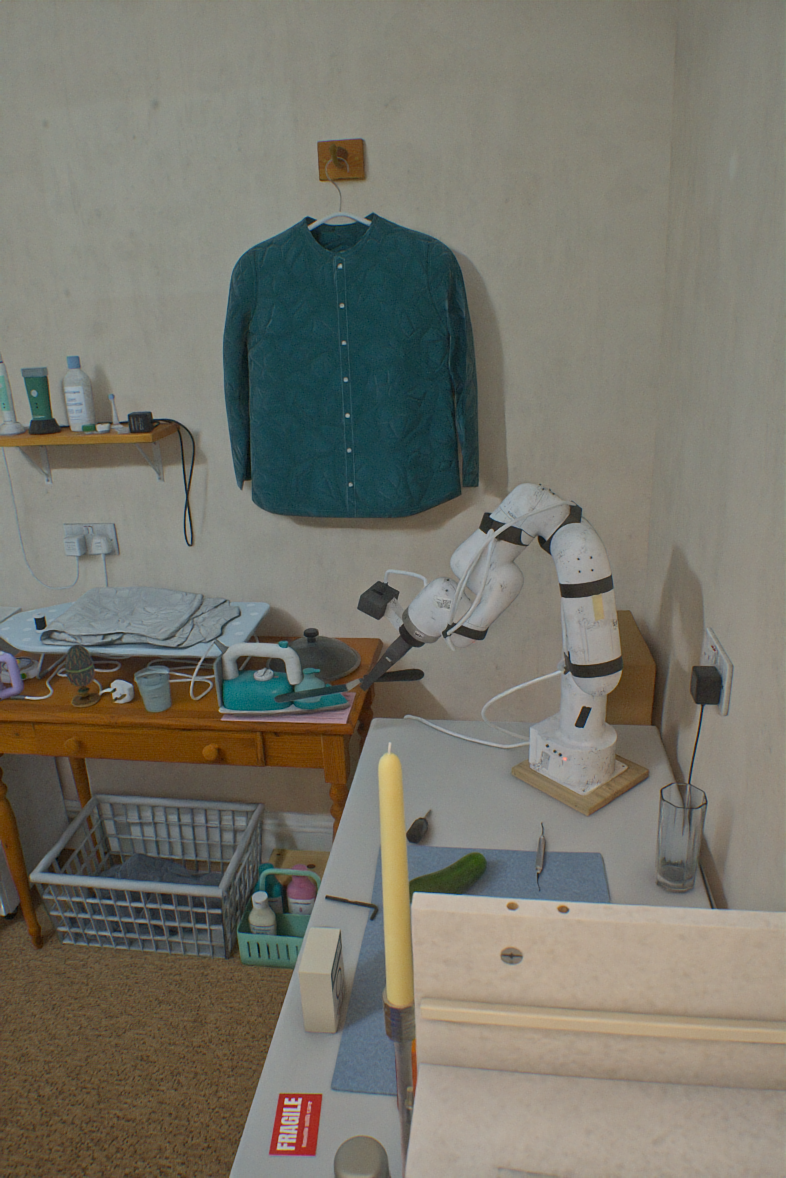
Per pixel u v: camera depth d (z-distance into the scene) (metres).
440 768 1.536
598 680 1.276
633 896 1.190
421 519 1.998
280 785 2.329
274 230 1.809
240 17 1.666
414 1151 0.505
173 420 1.974
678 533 1.598
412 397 1.813
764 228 1.049
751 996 0.506
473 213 1.742
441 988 0.540
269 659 1.976
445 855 1.293
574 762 1.417
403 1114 0.693
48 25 1.718
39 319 1.952
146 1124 1.627
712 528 1.332
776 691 1.005
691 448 1.486
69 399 1.897
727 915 0.499
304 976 0.957
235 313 1.784
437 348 1.789
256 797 2.355
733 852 1.180
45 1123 1.630
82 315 1.934
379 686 2.174
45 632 1.856
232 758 1.767
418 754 1.586
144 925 2.097
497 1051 0.553
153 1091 1.700
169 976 2.004
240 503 2.047
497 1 1.595
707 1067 0.532
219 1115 1.644
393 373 1.789
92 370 1.979
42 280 1.917
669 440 1.689
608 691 1.293
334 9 1.639
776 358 1.009
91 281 1.903
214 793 2.371
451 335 1.755
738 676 1.174
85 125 1.782
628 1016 0.521
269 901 2.082
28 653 2.093
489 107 1.666
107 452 2.048
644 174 1.670
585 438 1.877
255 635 2.072
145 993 1.954
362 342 1.786
